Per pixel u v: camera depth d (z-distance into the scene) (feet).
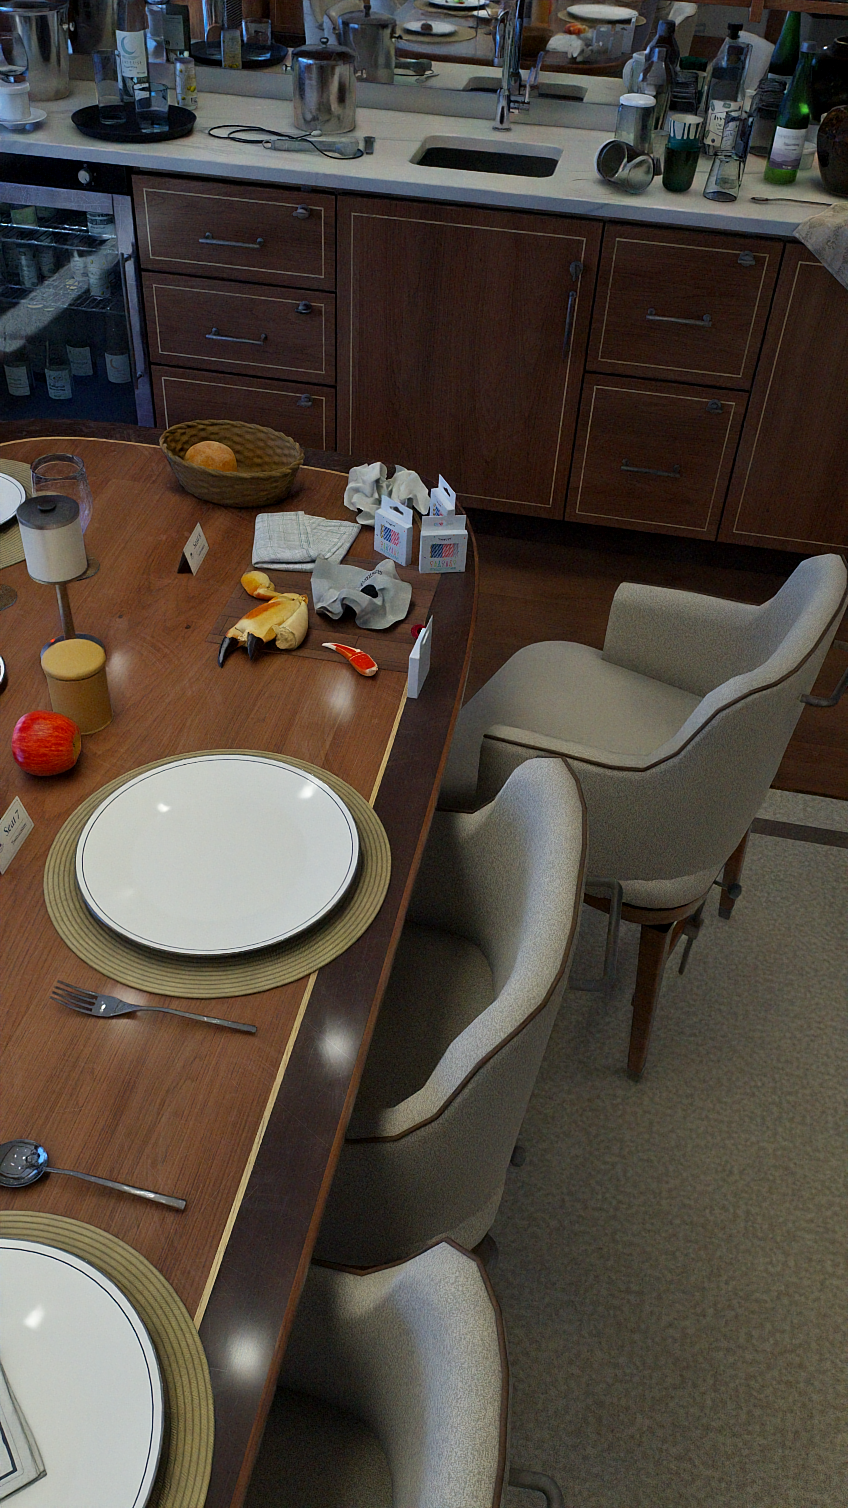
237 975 4.023
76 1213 3.383
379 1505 3.656
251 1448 2.952
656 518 10.374
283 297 9.780
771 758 5.598
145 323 10.192
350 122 9.870
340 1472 3.717
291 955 4.097
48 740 4.567
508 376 9.830
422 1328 3.155
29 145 9.340
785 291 8.993
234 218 9.453
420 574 5.937
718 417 9.703
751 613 6.330
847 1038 6.972
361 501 6.269
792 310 9.069
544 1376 5.485
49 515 4.797
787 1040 6.944
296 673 5.298
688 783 5.297
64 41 10.059
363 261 9.468
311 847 4.446
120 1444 2.891
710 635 6.507
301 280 9.662
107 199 9.555
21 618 5.522
